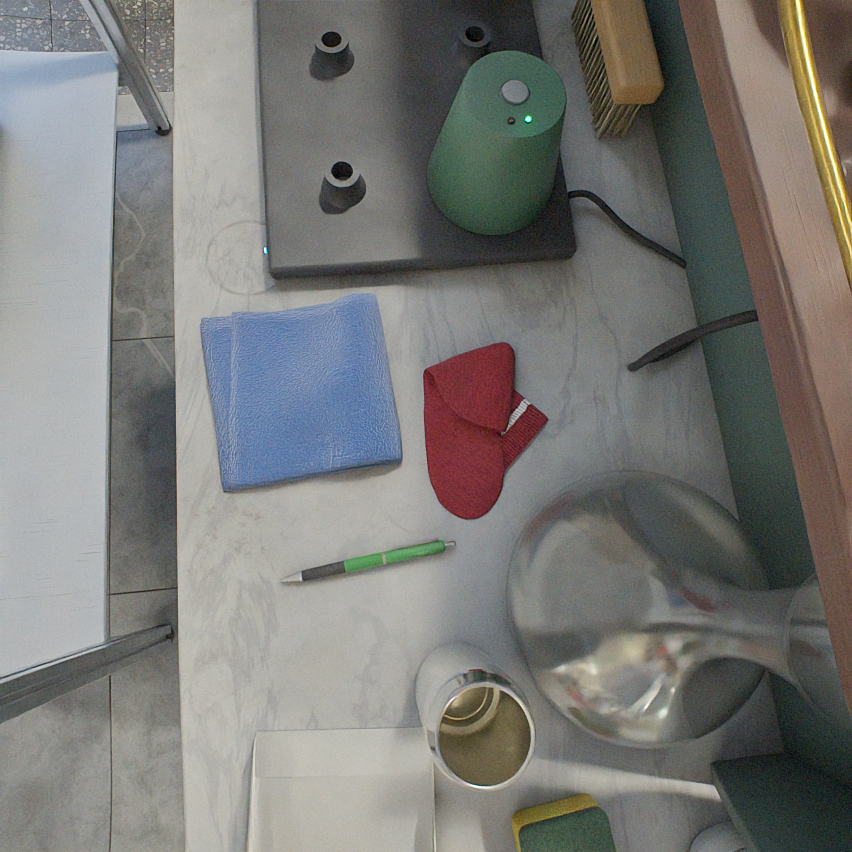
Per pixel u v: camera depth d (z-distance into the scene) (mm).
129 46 1273
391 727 437
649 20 546
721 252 474
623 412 499
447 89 534
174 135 535
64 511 1098
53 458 1118
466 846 422
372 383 467
